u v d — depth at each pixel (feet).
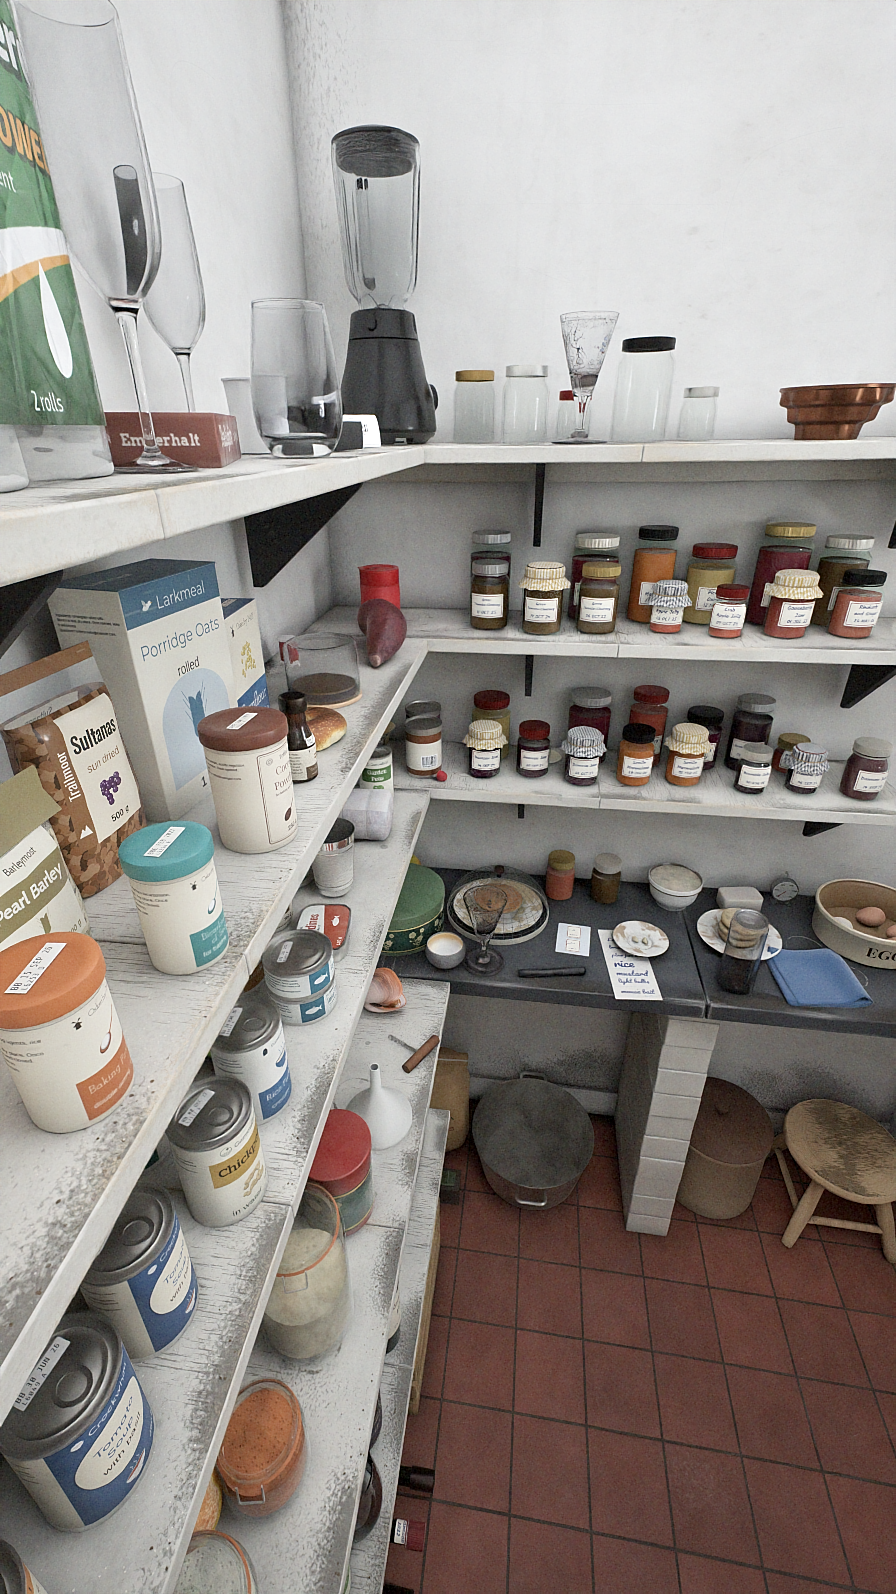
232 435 2.029
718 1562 4.198
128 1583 1.423
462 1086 6.146
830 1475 4.531
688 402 3.917
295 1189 2.120
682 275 3.657
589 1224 5.890
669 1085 4.955
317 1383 2.646
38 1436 1.347
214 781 1.889
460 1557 4.213
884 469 3.890
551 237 3.657
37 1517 1.508
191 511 1.236
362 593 4.080
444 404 4.087
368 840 3.899
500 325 3.867
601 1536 4.287
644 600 4.148
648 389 3.914
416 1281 4.125
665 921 5.053
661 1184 5.504
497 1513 4.373
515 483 4.236
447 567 4.532
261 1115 2.299
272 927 1.762
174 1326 1.755
